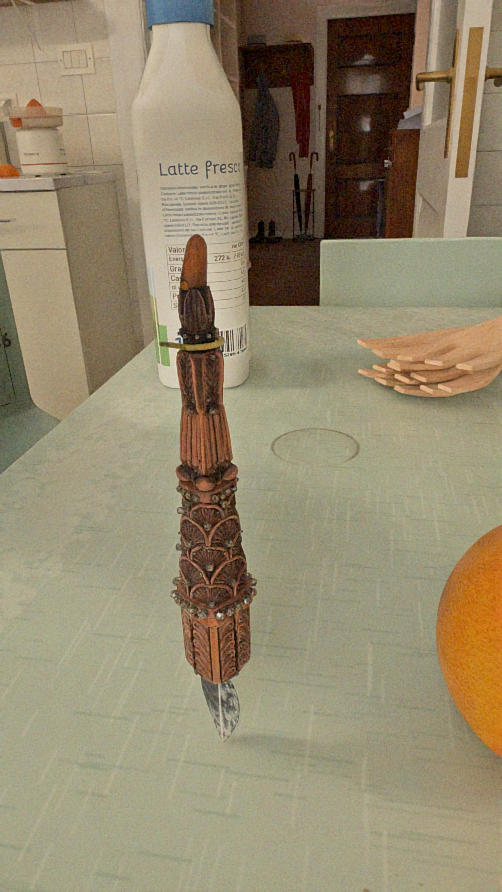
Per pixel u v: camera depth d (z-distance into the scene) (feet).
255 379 1.597
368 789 0.567
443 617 0.557
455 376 1.412
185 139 1.284
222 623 0.507
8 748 0.620
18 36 6.210
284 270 17.024
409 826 0.535
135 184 6.595
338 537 0.936
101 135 6.486
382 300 3.081
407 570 0.857
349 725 0.631
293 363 1.706
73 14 6.038
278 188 22.486
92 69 6.199
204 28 1.265
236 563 0.503
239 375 1.535
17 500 1.072
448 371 1.399
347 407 1.403
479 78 3.275
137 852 0.523
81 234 5.934
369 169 21.679
